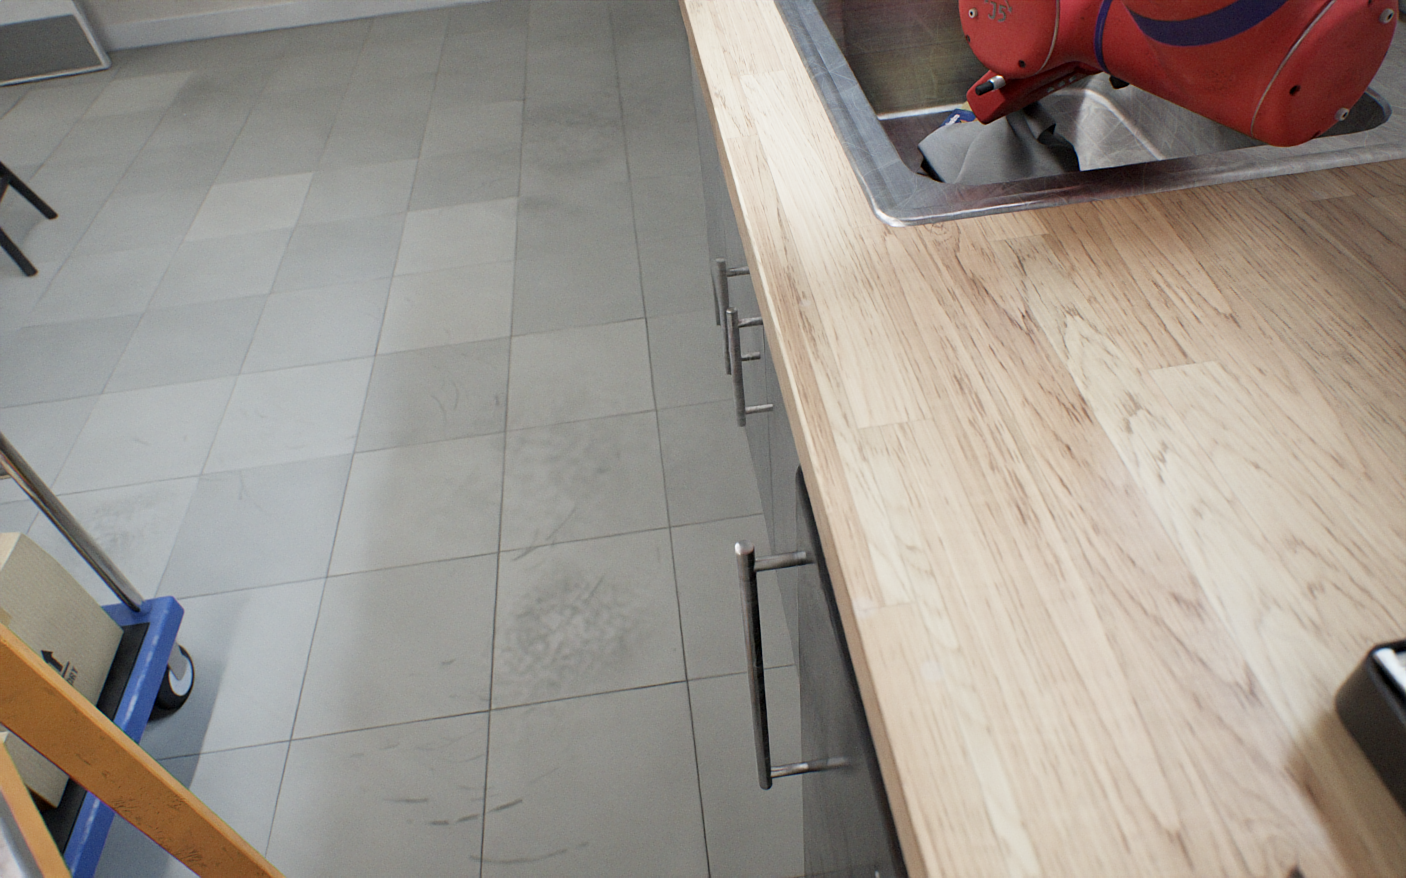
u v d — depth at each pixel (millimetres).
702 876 1208
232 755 1389
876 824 443
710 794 1284
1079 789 355
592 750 1345
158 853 1291
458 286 2221
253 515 1739
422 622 1532
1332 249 579
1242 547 427
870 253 618
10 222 2642
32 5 3225
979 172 940
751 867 1210
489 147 2721
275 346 2112
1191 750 362
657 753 1334
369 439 1862
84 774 691
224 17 3522
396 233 2420
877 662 401
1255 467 460
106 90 3280
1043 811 350
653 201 2424
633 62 3066
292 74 3241
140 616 1381
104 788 709
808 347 555
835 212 658
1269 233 597
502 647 1484
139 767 725
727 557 1574
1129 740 367
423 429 1869
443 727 1392
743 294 1229
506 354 2019
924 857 342
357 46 3375
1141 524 441
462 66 3164
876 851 456
